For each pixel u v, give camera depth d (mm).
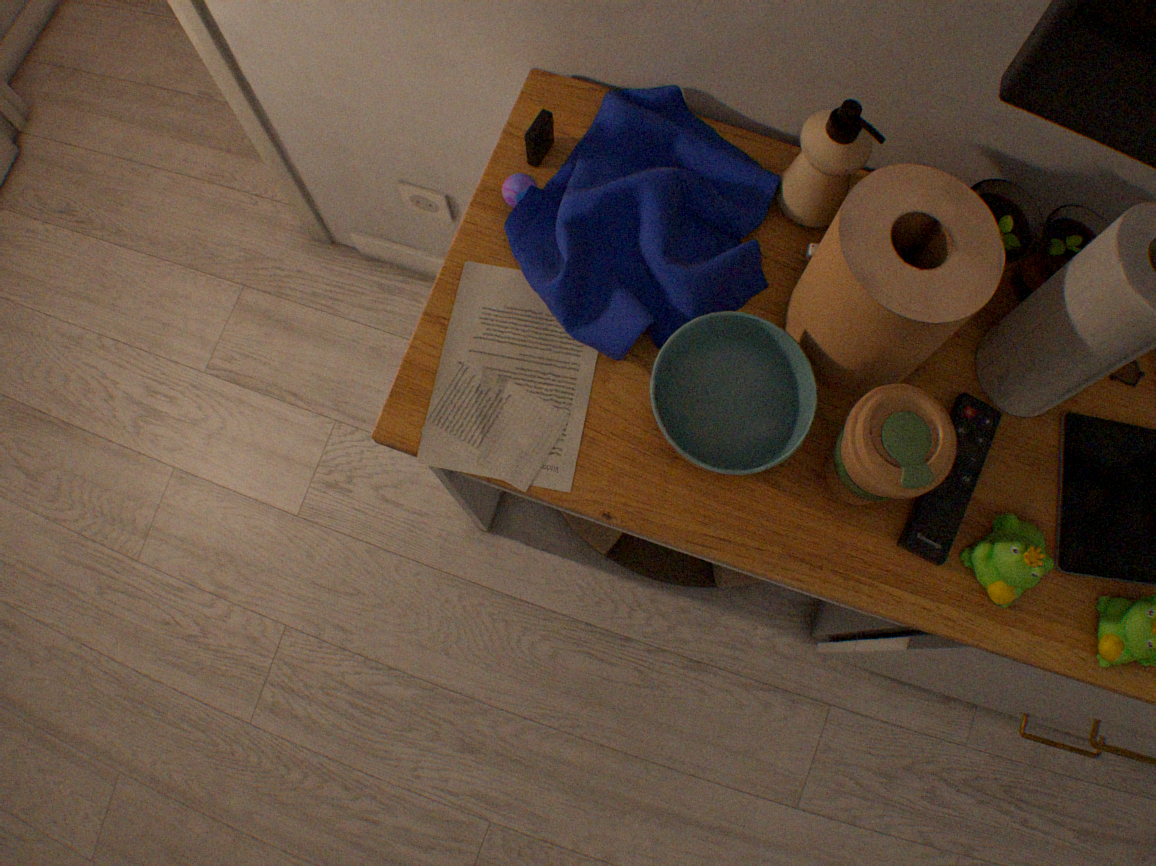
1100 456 839
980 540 814
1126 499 828
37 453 1659
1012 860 1466
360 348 1701
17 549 1613
